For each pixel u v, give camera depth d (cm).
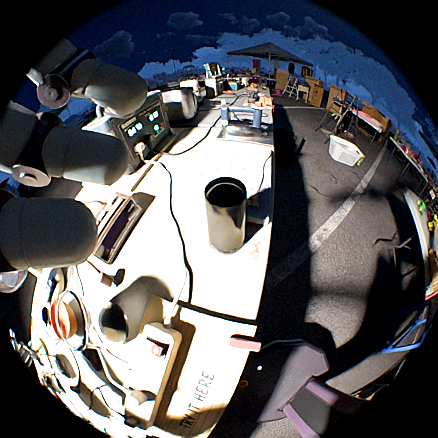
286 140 188.8
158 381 12.7
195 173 43.6
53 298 20.0
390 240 90.0
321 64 1254.2
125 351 18.6
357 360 39.5
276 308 82.4
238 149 45.0
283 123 229.5
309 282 88.5
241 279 26.8
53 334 15.2
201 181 37.4
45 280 21.4
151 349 15.7
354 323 61.7
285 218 118.6
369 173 151.8
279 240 108.6
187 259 29.7
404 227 92.3
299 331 70.9
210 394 13.3
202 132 59.4
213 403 11.9
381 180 143.7
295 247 104.1
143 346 15.7
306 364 41.4
